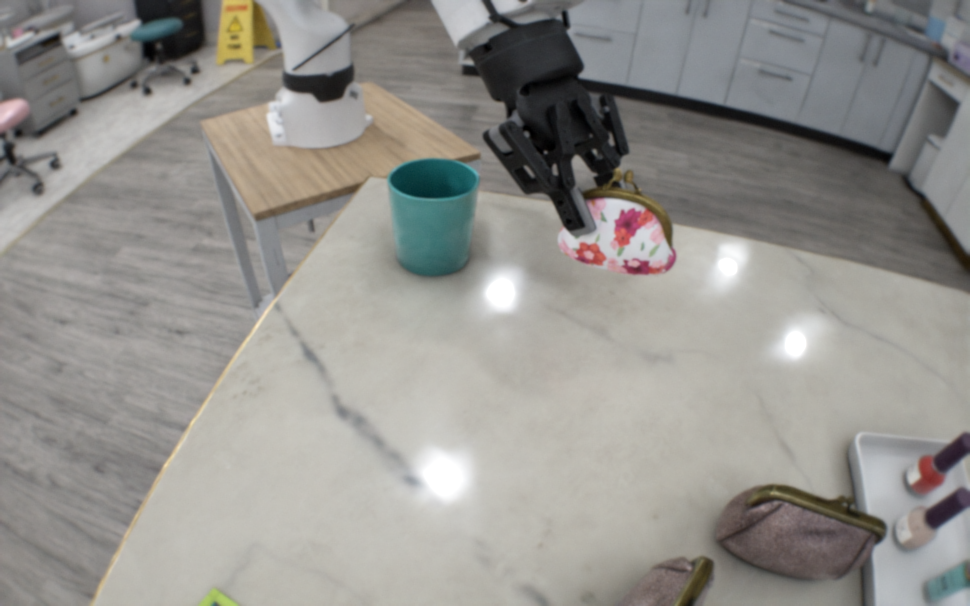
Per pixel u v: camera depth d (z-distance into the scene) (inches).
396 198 18.33
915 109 93.17
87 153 90.57
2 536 34.94
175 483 13.36
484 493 14.02
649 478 14.47
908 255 77.68
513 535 13.10
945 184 82.37
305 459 14.44
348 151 34.88
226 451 14.36
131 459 44.22
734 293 20.73
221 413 15.34
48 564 34.27
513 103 14.86
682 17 97.57
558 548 12.84
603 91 117.05
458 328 18.60
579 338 18.51
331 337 17.98
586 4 100.59
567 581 12.13
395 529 13.06
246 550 12.16
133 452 44.83
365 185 25.24
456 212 18.48
